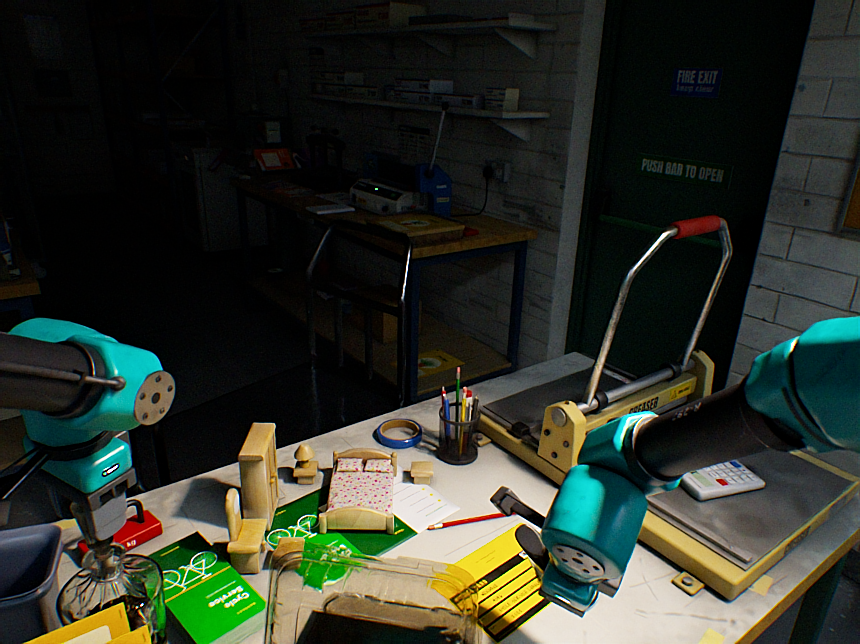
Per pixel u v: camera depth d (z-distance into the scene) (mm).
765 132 2157
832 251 1911
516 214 2979
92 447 605
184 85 6307
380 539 1020
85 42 6717
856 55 1758
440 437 1264
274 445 1061
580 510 559
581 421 1105
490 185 3084
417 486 1156
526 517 683
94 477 601
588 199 2779
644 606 909
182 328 3868
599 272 2865
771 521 1026
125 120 6212
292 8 4322
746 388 435
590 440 619
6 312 3425
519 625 869
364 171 3458
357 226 2462
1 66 4022
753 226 2200
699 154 2365
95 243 5622
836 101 1820
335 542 1010
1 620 732
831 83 1823
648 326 2711
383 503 1048
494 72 2901
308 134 4520
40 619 754
